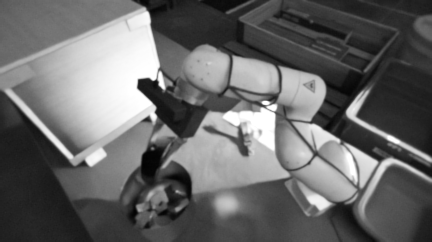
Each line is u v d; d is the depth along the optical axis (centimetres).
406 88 131.1
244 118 105.5
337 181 50.6
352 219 76.1
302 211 78.2
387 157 102.6
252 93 41.9
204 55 41.9
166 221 75.1
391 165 78.3
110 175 88.5
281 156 48.2
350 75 174.3
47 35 63.8
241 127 101.8
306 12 252.9
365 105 132.7
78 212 79.6
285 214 77.6
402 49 178.4
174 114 41.2
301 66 201.2
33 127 105.0
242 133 100.1
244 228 75.1
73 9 74.1
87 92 74.0
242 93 42.8
